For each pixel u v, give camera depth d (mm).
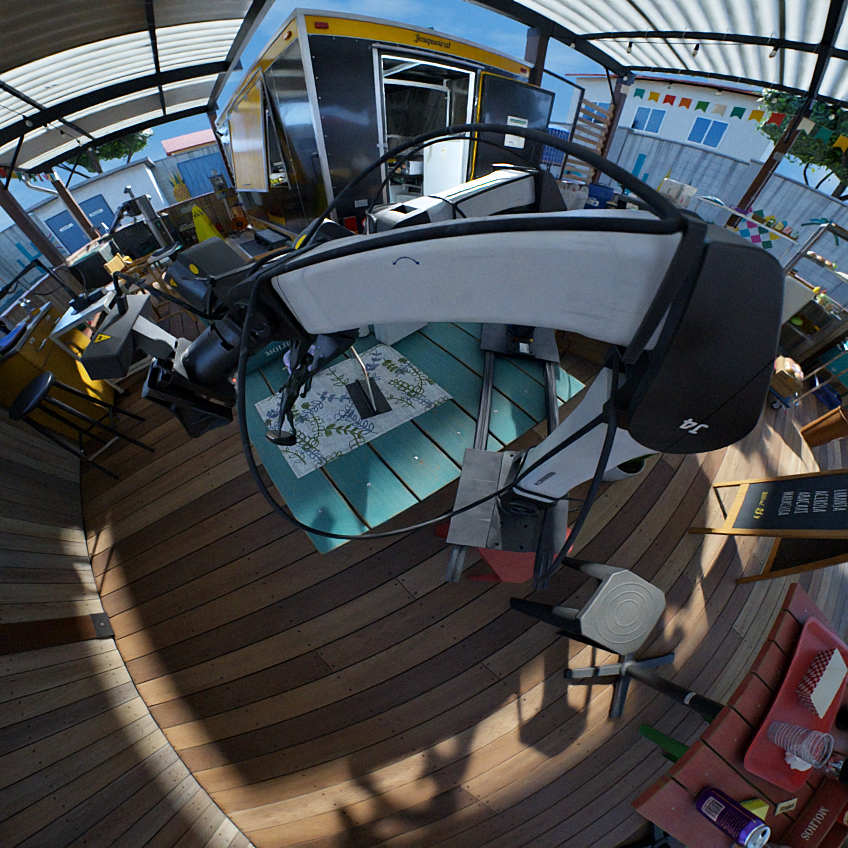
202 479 1207
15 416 590
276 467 501
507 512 405
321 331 160
